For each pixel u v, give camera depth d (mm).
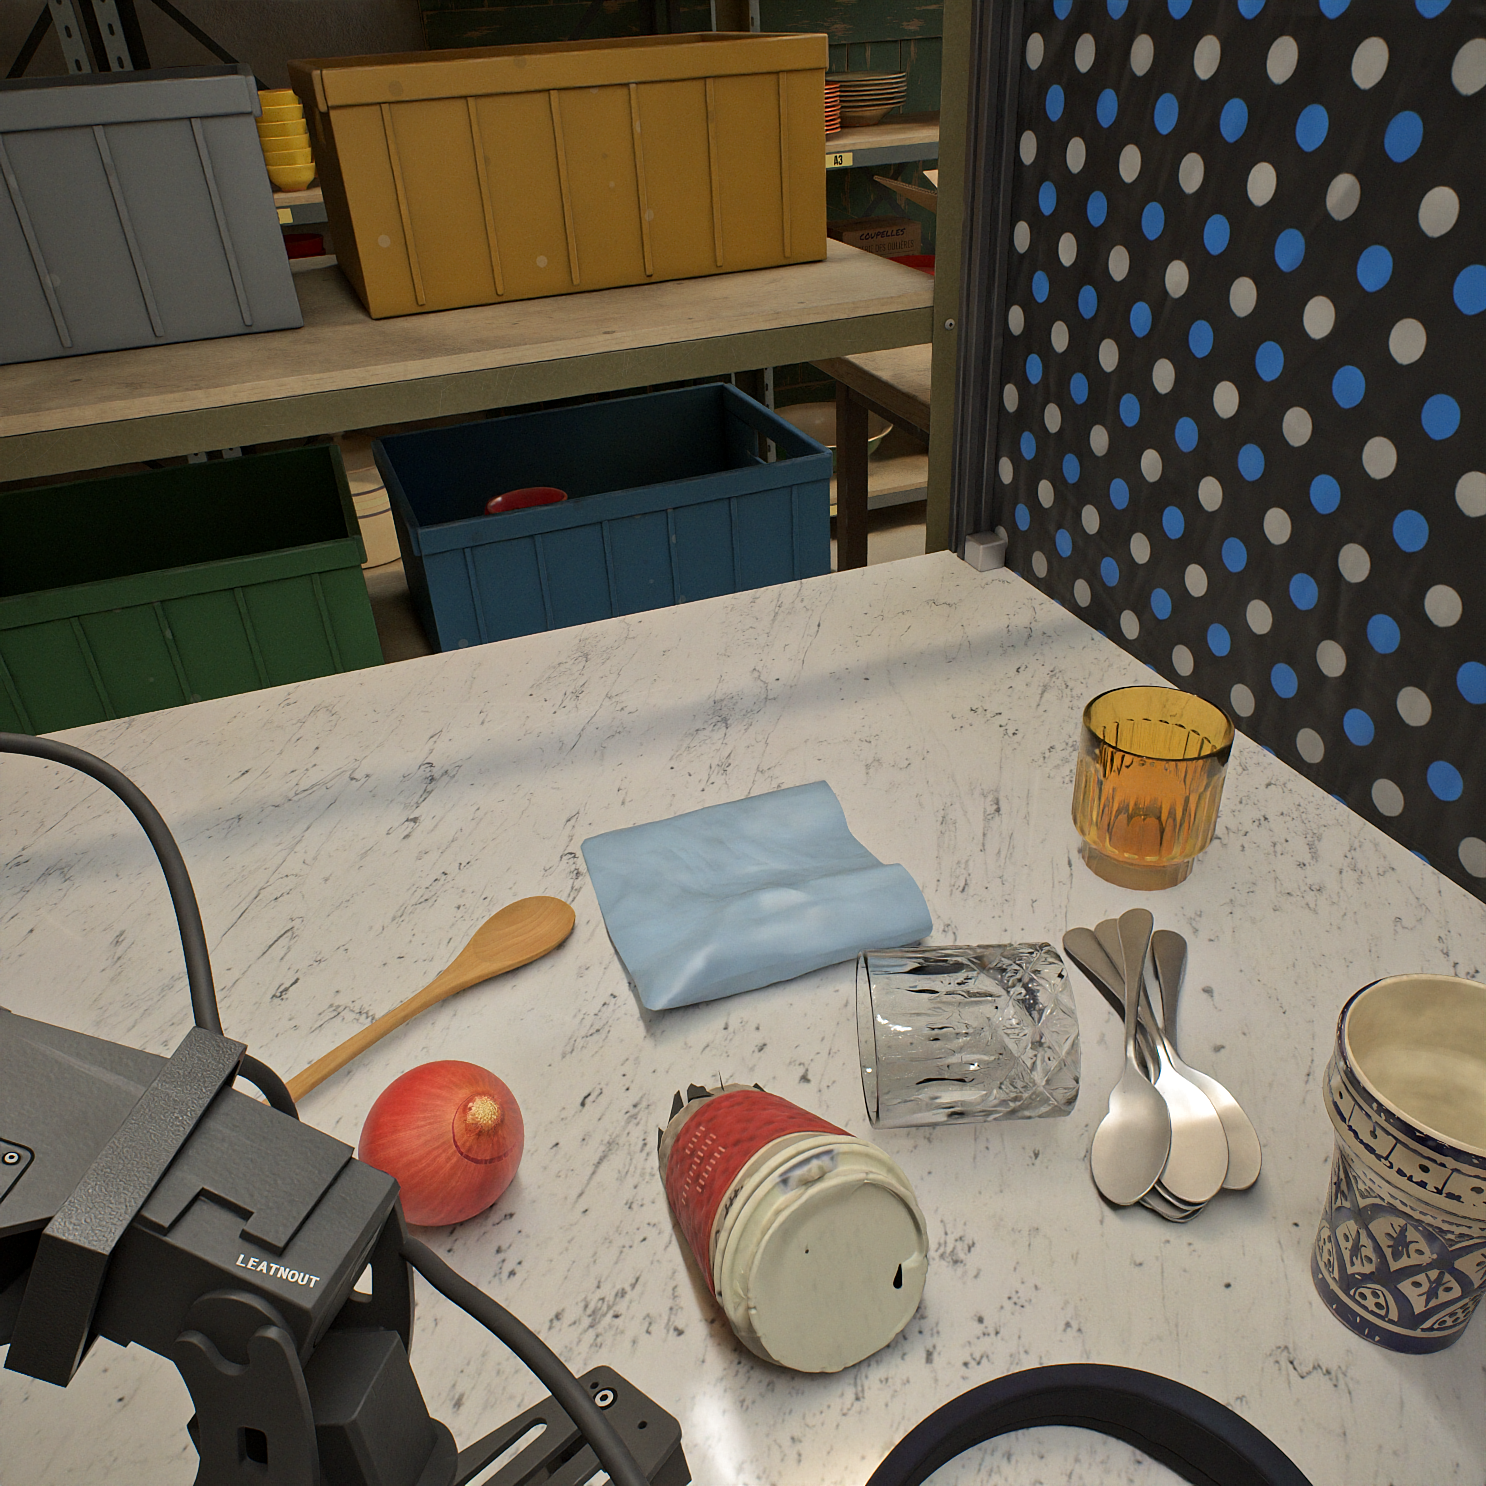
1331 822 761
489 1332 496
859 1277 469
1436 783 702
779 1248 451
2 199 1037
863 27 3215
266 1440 266
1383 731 731
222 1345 263
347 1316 321
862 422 1868
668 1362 481
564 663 995
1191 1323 484
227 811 833
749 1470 444
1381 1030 467
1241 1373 466
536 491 1519
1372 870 719
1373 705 733
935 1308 495
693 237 1261
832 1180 457
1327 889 706
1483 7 572
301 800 840
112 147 1046
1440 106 604
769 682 951
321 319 1203
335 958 697
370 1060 628
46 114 1014
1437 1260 432
